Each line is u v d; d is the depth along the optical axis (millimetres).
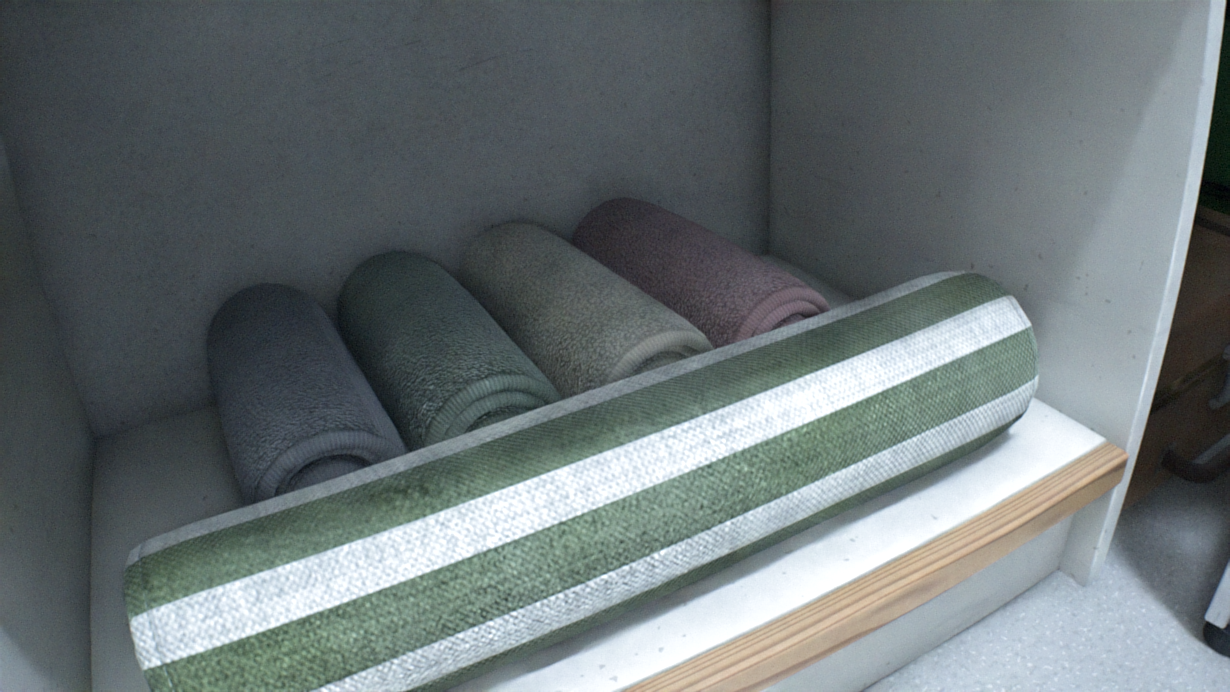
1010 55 514
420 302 541
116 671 373
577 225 722
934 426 454
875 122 642
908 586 423
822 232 736
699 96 731
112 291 553
